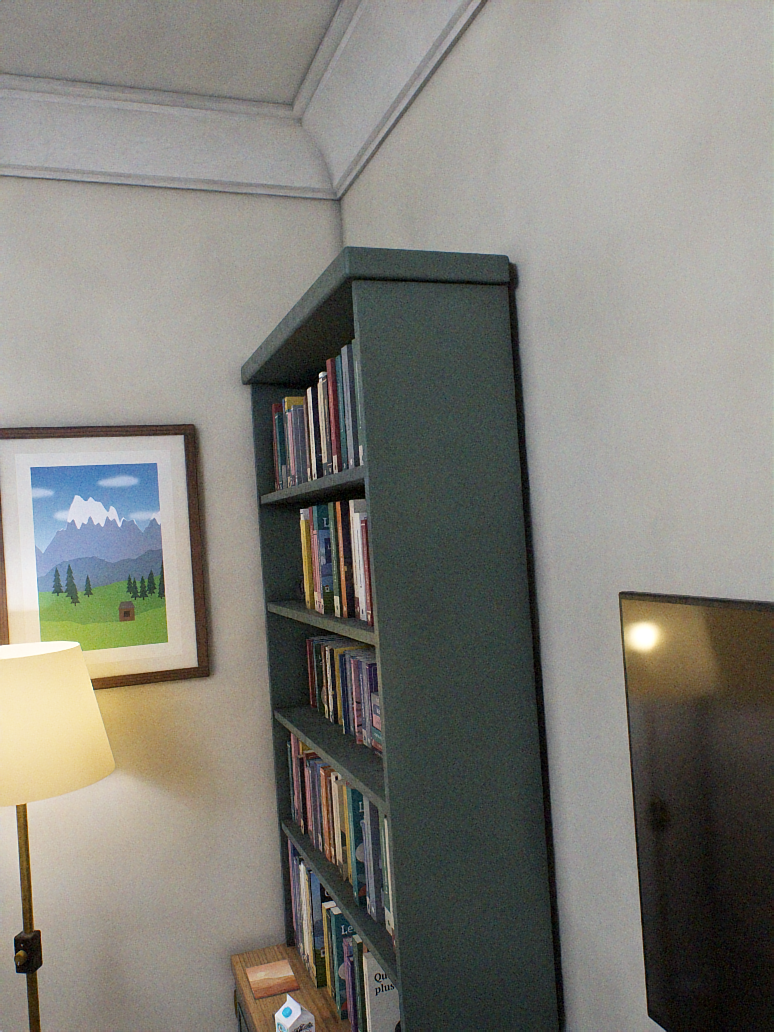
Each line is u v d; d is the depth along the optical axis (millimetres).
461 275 1410
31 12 1716
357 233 2251
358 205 2231
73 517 2086
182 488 2179
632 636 1083
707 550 1056
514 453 1447
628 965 1266
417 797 1363
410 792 1359
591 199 1246
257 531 2258
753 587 987
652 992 1085
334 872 1827
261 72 1997
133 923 2112
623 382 1198
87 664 2085
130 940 2108
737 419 995
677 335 1086
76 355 2119
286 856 2188
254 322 2278
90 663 2087
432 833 1369
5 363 2063
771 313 938
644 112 1121
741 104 961
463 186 1641
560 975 1460
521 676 1435
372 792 1445
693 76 1031
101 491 2111
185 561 2175
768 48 920
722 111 989
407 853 1353
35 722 1687
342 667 1875
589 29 1226
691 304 1058
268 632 2195
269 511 2209
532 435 1447
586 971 1379
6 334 2066
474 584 1412
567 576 1367
